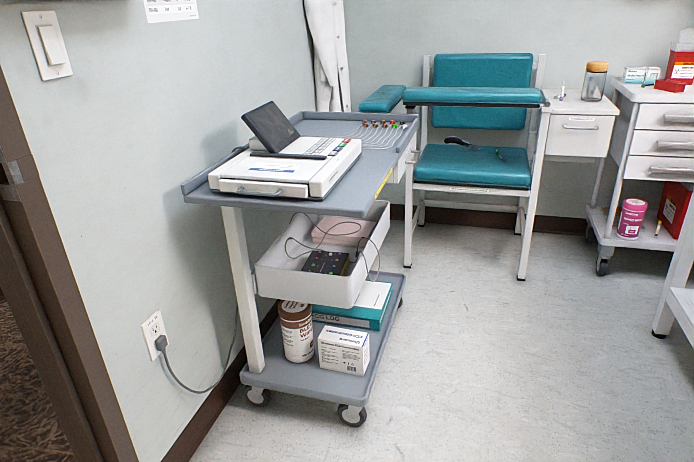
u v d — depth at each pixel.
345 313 1.707
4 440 1.501
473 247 2.516
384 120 1.747
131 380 1.152
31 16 0.814
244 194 1.097
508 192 2.042
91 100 0.960
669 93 1.872
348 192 1.149
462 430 1.470
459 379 1.663
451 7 2.285
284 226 1.977
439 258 2.425
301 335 1.507
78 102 0.930
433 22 2.336
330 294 1.348
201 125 1.337
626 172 1.954
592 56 2.211
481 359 1.749
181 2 1.203
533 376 1.663
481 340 1.844
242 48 1.516
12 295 0.948
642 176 1.944
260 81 1.655
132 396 1.161
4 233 0.846
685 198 2.015
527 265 2.331
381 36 2.433
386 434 1.467
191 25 1.252
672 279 1.701
